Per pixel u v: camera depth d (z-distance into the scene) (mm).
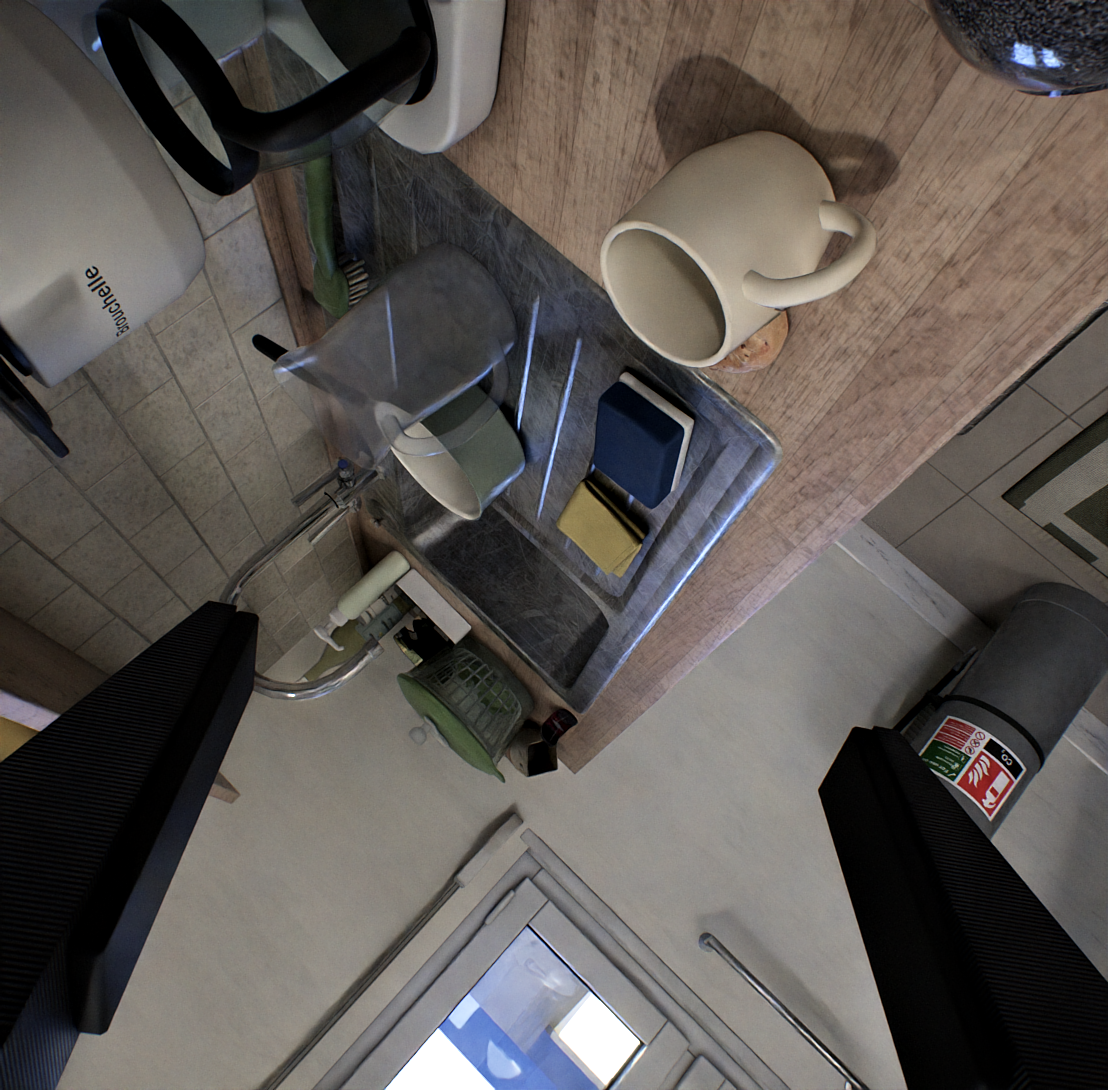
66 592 1116
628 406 646
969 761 1659
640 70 455
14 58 370
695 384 601
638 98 468
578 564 1022
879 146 388
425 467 983
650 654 1044
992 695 1726
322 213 780
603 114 495
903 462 514
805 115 404
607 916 1807
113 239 399
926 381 461
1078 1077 58
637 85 463
